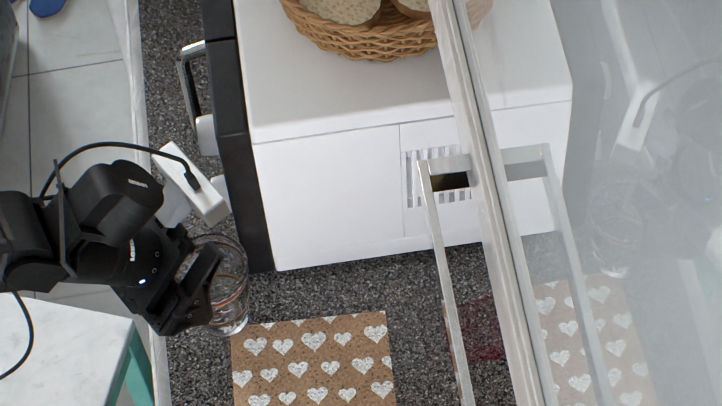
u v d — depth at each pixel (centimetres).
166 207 132.7
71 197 123.5
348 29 127.2
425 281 152.9
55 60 281.3
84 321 152.9
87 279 128.0
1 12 270.1
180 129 162.7
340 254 151.1
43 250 120.5
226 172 134.8
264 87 131.8
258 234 145.2
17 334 152.4
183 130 162.7
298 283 153.2
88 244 126.1
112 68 279.9
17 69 280.5
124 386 247.9
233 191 137.7
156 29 169.6
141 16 170.7
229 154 132.3
